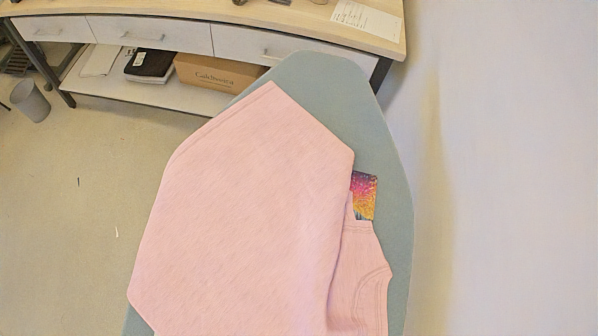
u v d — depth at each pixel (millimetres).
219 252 403
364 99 555
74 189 1249
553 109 261
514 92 341
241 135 483
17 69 1428
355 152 503
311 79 558
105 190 1275
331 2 809
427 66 707
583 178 207
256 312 376
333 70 576
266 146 481
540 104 285
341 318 384
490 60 411
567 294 193
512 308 263
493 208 354
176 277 380
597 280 164
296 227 427
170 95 1283
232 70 1180
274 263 407
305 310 357
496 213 344
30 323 937
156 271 378
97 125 1410
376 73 865
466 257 389
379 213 463
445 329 380
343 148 490
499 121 373
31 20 782
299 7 778
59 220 1172
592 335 149
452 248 435
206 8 737
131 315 351
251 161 467
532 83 302
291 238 422
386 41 761
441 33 636
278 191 450
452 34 571
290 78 553
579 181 211
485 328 296
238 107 506
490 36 413
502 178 346
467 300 354
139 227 1233
